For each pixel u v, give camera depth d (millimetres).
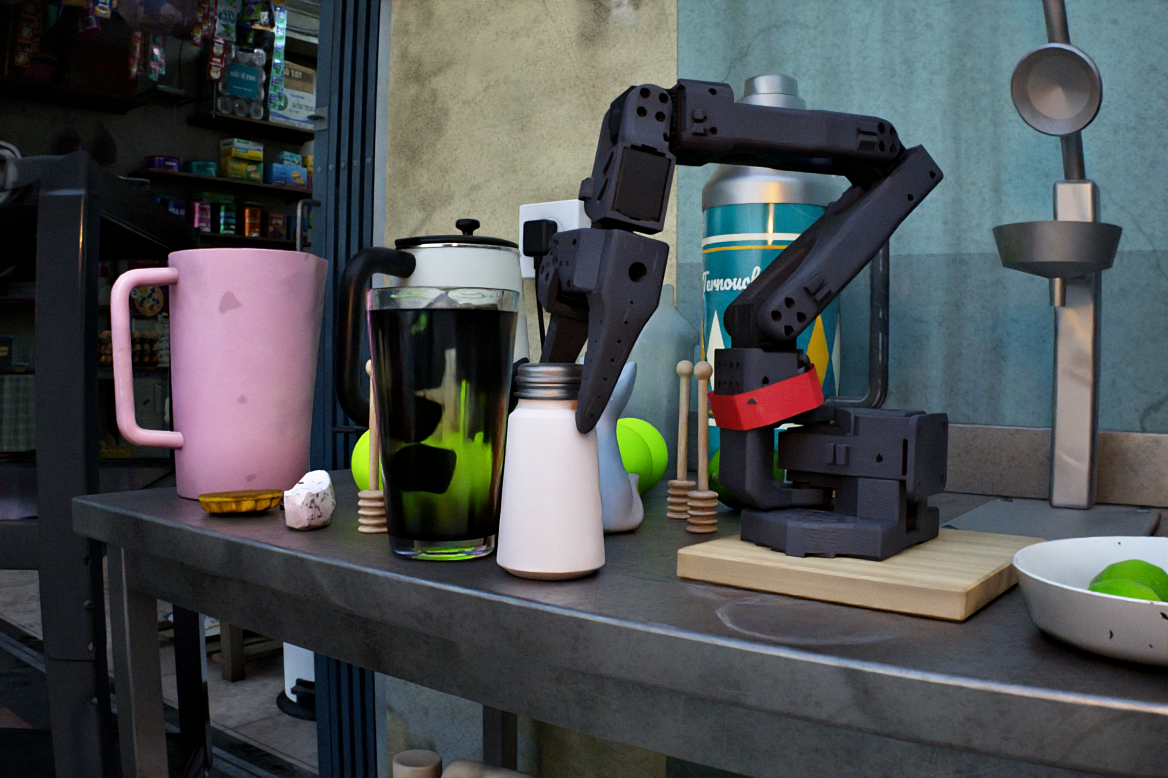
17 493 1218
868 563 481
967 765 372
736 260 820
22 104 4510
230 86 5270
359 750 1699
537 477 507
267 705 2361
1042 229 584
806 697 388
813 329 814
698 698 419
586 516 513
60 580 979
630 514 652
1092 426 670
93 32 4329
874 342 790
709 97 501
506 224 1194
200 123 5347
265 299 745
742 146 509
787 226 805
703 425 656
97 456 1028
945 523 630
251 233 5553
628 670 438
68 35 4548
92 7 4273
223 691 2442
